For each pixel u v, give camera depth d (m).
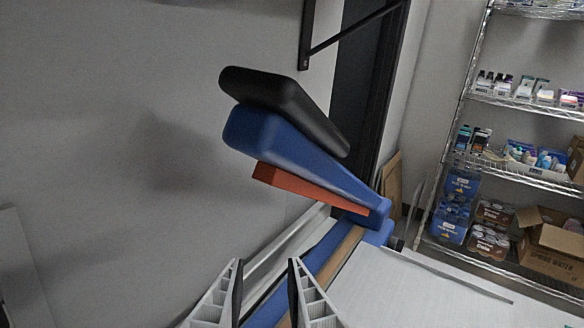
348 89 1.347
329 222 0.594
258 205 0.409
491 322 0.339
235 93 0.158
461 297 0.369
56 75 0.171
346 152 0.239
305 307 0.105
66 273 0.208
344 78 1.287
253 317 0.323
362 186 0.350
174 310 0.320
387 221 0.517
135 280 0.263
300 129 0.185
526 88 1.421
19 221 0.170
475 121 1.894
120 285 0.251
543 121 1.717
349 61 1.275
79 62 0.179
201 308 0.104
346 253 0.423
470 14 1.744
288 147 0.171
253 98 0.153
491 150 1.784
